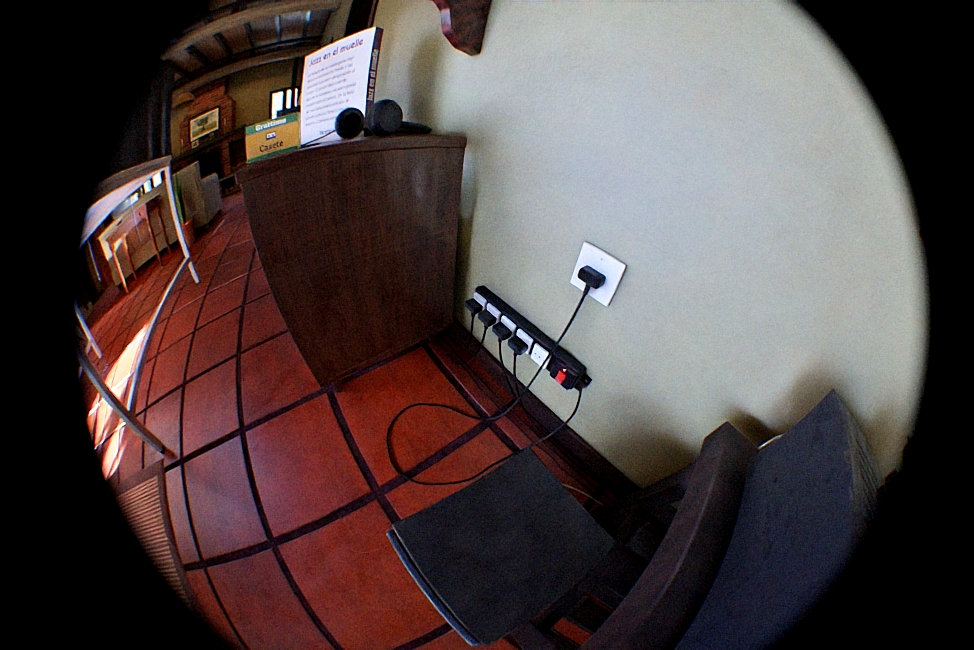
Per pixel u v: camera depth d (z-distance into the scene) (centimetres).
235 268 96.0
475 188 55.4
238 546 16.8
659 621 6.1
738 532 9.6
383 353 63.4
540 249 48.4
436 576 14.7
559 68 28.2
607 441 52.1
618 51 20.4
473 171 53.7
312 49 188.7
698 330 30.1
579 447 58.4
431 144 39.9
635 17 14.6
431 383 72.6
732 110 14.4
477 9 26.3
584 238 40.2
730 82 12.2
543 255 48.4
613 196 33.4
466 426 64.0
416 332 68.3
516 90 36.0
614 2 14.4
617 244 36.1
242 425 43.0
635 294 36.8
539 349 53.2
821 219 10.4
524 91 35.0
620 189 32.1
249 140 19.4
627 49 19.3
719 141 18.2
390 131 36.4
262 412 48.9
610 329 42.7
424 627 21.6
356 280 46.4
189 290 71.2
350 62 32.8
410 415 63.2
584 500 51.0
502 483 23.8
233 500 25.6
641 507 32.2
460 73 42.6
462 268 71.9
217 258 100.6
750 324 23.2
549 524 20.5
